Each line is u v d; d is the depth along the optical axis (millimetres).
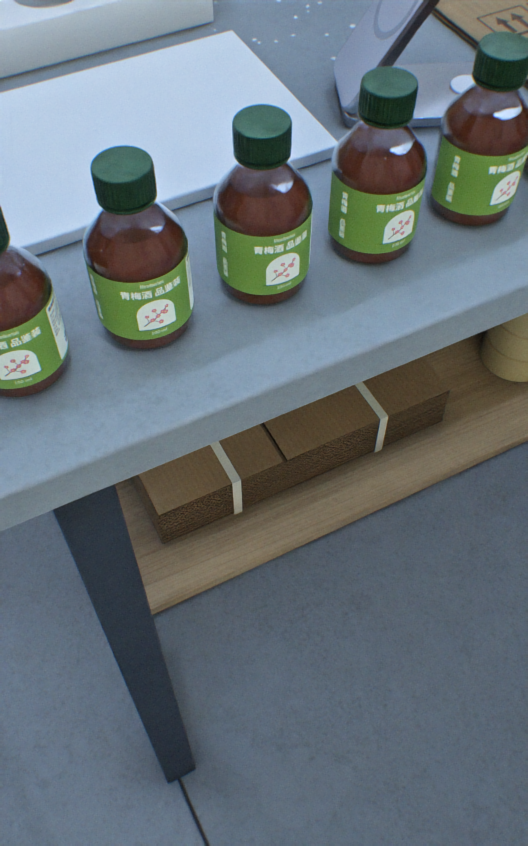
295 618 1195
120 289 408
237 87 583
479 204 488
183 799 1050
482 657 1157
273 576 1234
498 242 499
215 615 1198
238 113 402
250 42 637
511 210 516
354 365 455
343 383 463
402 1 521
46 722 1110
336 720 1108
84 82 588
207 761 1078
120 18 618
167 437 422
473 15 644
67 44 614
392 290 475
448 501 1309
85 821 1036
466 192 483
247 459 1074
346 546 1263
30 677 1146
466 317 472
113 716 1113
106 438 415
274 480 1106
